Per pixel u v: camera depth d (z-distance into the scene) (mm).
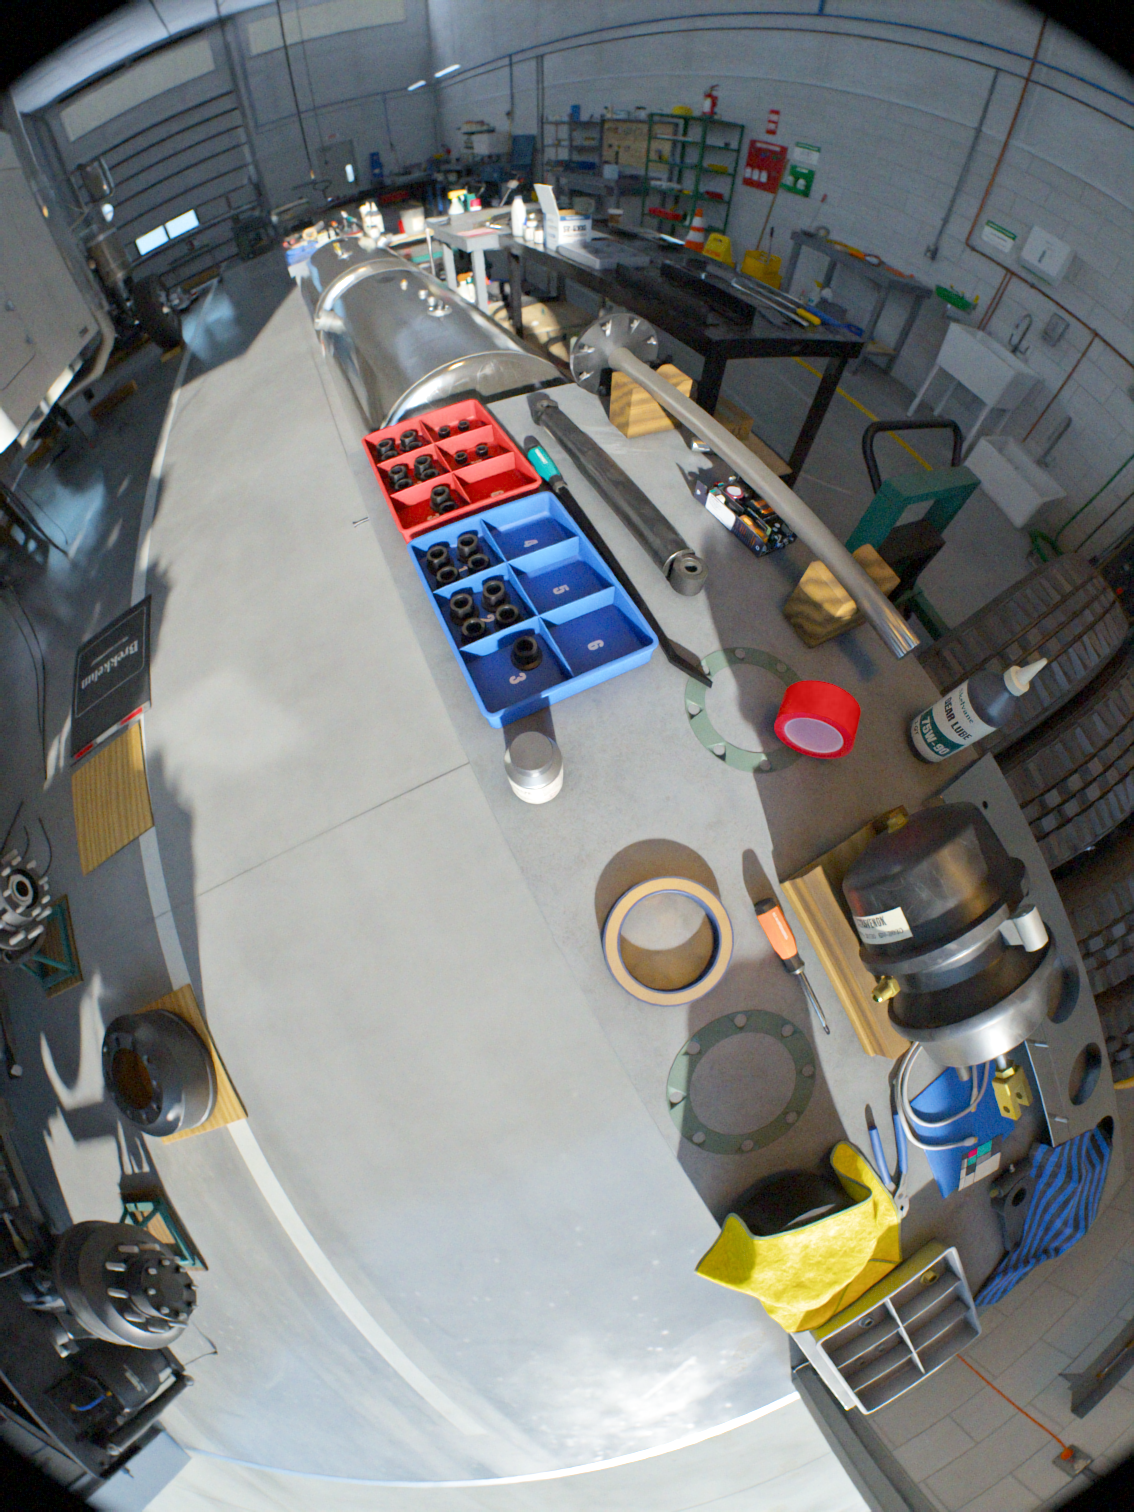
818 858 607
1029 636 699
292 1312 887
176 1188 1030
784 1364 834
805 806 639
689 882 585
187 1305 529
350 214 3273
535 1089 1283
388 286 1201
